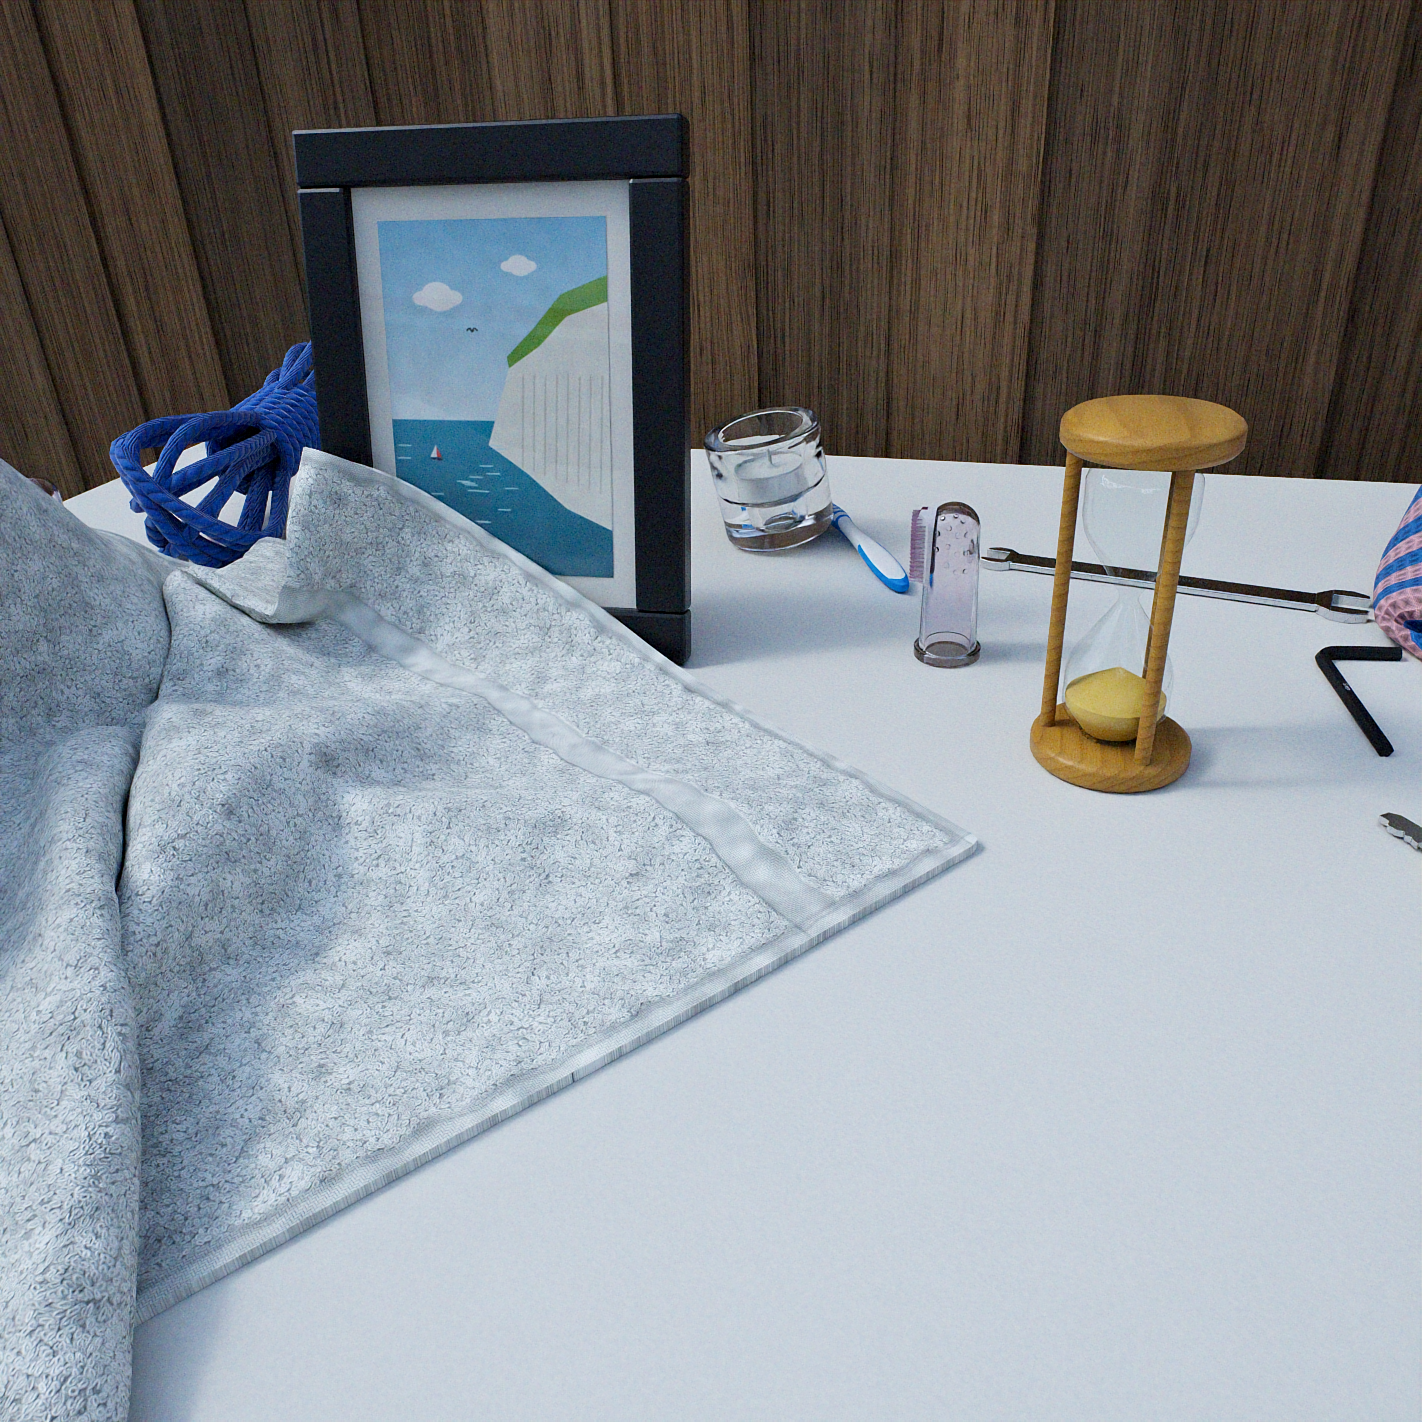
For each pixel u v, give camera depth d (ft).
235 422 2.151
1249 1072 0.974
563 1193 0.900
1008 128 2.422
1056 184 2.450
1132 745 1.371
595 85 2.633
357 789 1.286
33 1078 0.875
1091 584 1.866
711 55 2.531
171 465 1.993
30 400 3.566
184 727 1.239
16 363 3.516
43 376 3.505
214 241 3.122
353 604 1.741
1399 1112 0.931
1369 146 2.248
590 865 1.224
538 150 1.508
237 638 1.608
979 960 1.108
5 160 3.200
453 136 1.527
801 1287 0.822
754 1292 0.820
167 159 3.044
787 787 1.343
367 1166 0.916
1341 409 2.483
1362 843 1.240
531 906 1.184
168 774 1.166
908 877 1.205
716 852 1.231
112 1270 0.781
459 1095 0.975
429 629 1.716
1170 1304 0.798
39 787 1.213
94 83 3.011
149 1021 1.045
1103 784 1.337
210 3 2.820
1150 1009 1.042
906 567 1.963
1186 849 1.245
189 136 3.002
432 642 1.712
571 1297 0.823
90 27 2.942
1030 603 1.813
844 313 2.703
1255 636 1.679
